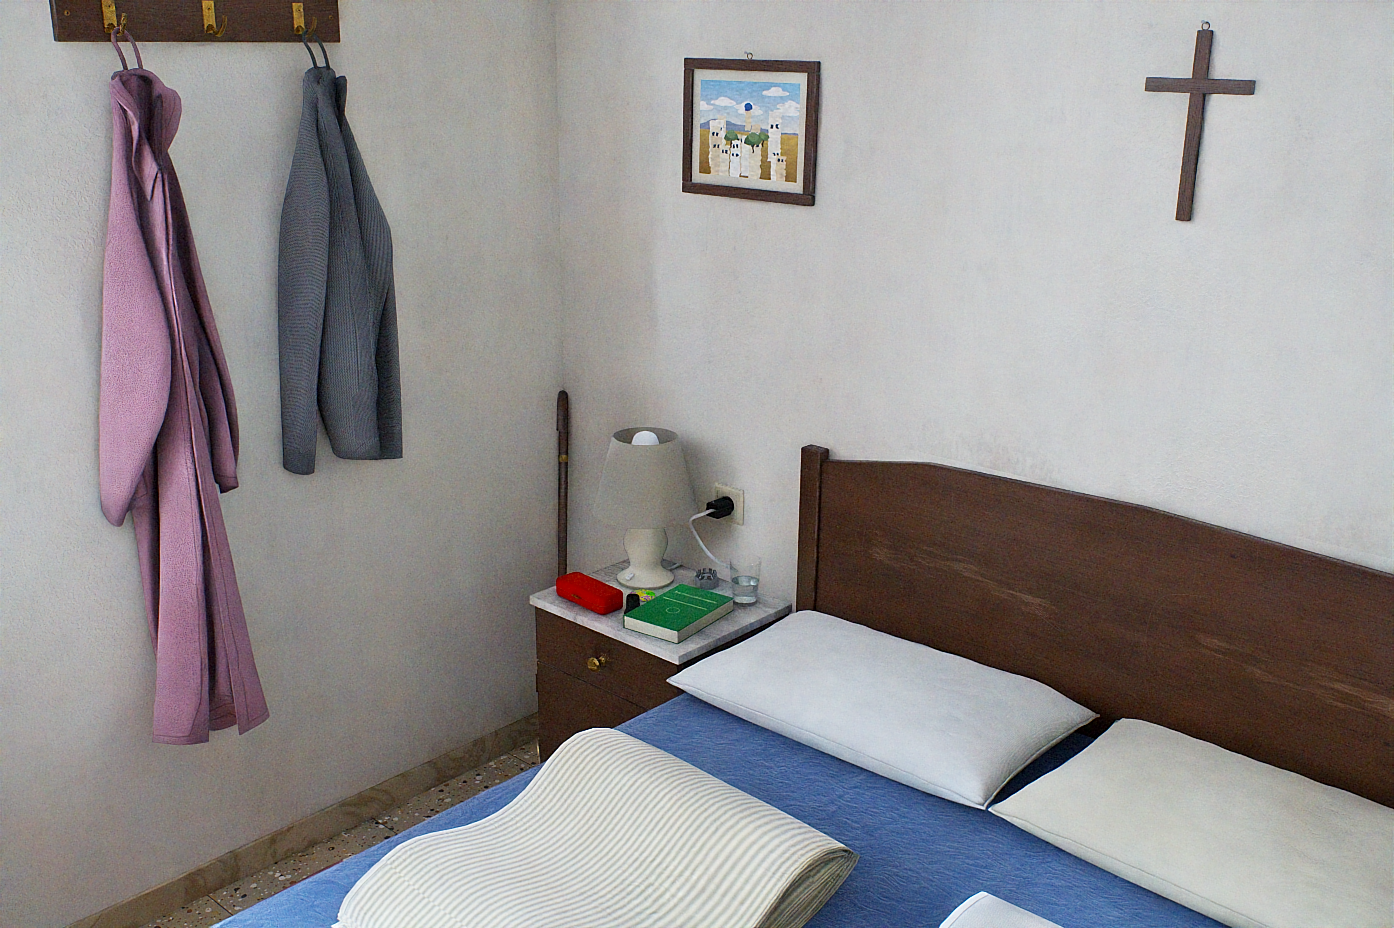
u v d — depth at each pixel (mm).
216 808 2801
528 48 2988
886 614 2706
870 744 2234
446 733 3233
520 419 3198
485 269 3027
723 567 3049
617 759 2094
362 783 3074
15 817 2485
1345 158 2001
